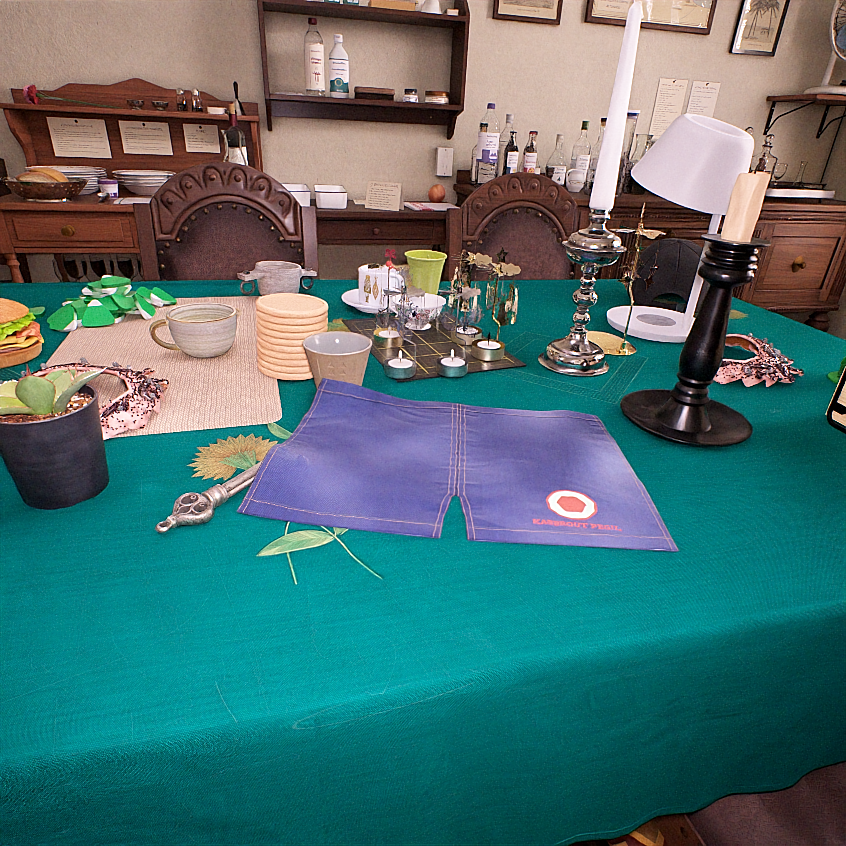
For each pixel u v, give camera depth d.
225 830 0.383
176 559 0.468
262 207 1.288
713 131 0.885
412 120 2.442
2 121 2.135
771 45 2.648
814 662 0.474
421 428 0.687
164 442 0.634
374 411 0.717
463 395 0.785
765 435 0.719
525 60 2.449
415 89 2.285
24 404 0.501
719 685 0.457
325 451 0.625
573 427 0.702
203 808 0.367
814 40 2.696
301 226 1.319
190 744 0.338
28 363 0.814
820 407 0.805
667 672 0.430
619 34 2.487
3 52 2.045
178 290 1.188
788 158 2.949
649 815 0.530
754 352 0.996
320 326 0.783
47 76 2.105
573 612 0.435
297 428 0.672
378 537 0.505
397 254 2.712
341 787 0.391
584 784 0.473
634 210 2.321
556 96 2.546
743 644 0.438
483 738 0.410
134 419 0.645
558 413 0.735
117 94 2.151
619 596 0.453
